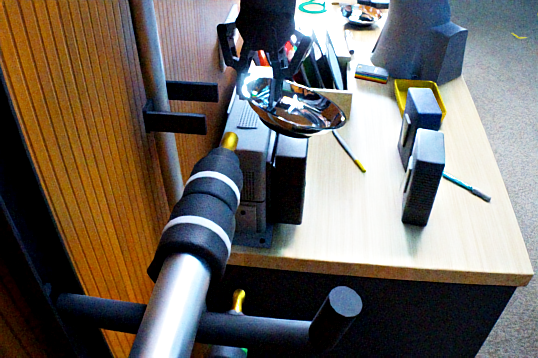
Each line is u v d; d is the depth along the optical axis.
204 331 0.317
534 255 1.955
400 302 0.872
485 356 1.606
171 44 0.643
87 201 0.430
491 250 0.830
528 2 4.348
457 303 0.857
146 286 0.616
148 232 0.612
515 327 1.690
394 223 0.885
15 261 0.276
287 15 0.621
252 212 0.828
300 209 0.825
